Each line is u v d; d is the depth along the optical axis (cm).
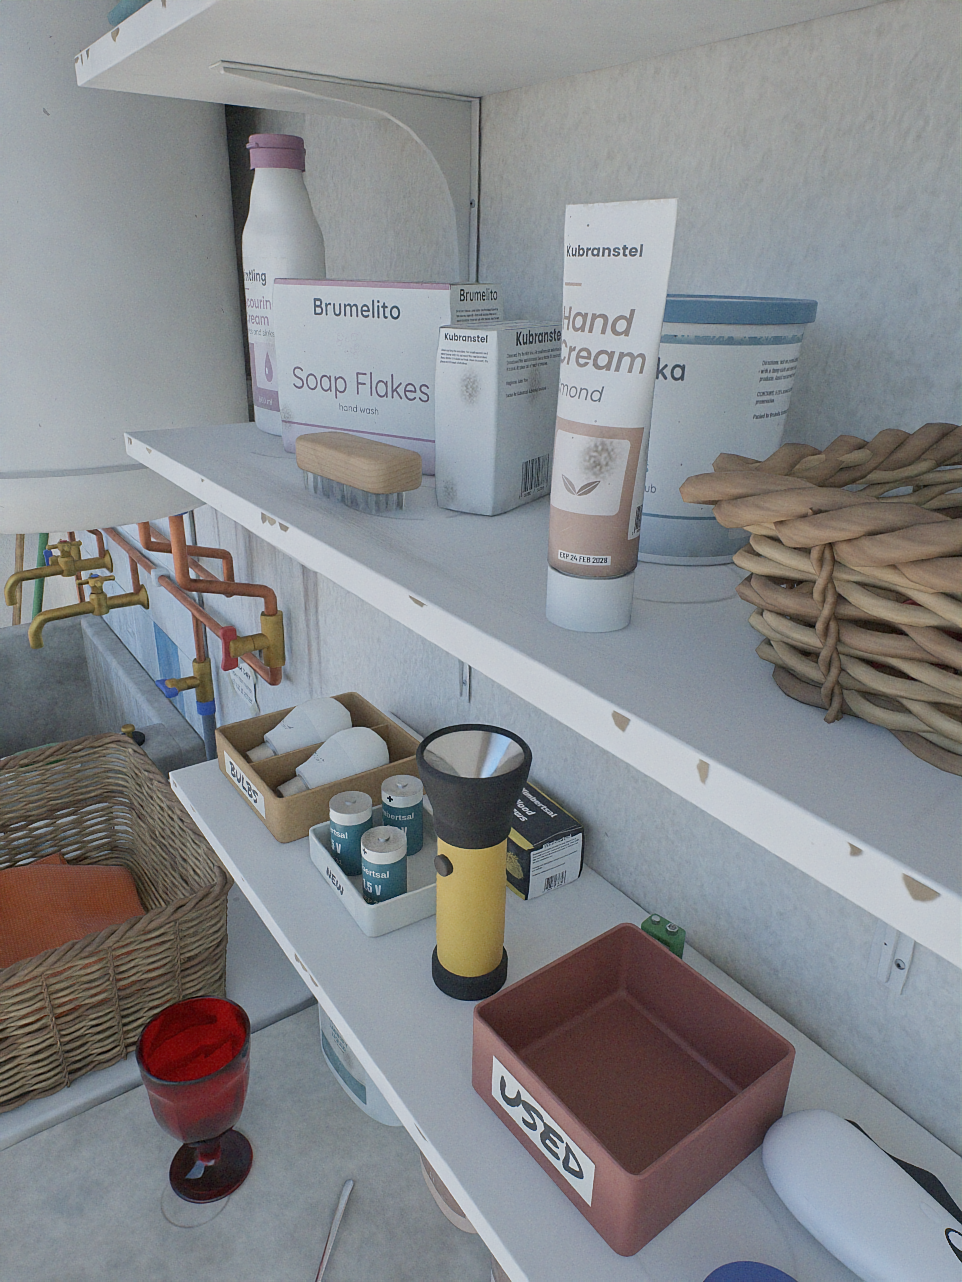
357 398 60.0
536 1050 54.7
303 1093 95.8
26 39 70.9
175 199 82.8
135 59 53.9
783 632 27.8
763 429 39.9
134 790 128.2
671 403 38.8
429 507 51.3
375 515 49.4
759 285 48.4
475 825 53.0
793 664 28.1
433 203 71.4
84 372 81.2
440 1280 78.4
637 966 57.4
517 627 34.4
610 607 33.7
